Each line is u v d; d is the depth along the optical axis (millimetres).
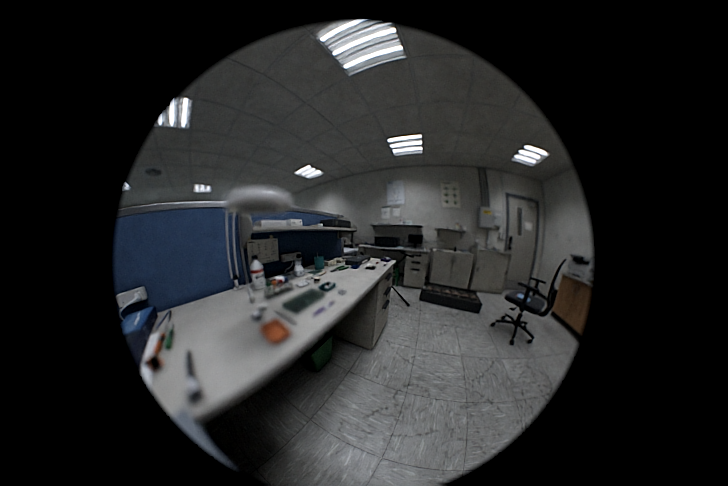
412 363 792
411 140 1512
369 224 2867
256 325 292
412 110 853
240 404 332
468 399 357
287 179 2973
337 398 550
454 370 621
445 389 499
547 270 860
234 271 525
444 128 993
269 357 201
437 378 605
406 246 2569
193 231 314
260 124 911
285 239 809
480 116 520
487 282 1690
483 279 1731
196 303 302
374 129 1328
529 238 1226
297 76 399
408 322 1330
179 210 233
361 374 742
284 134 1263
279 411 391
